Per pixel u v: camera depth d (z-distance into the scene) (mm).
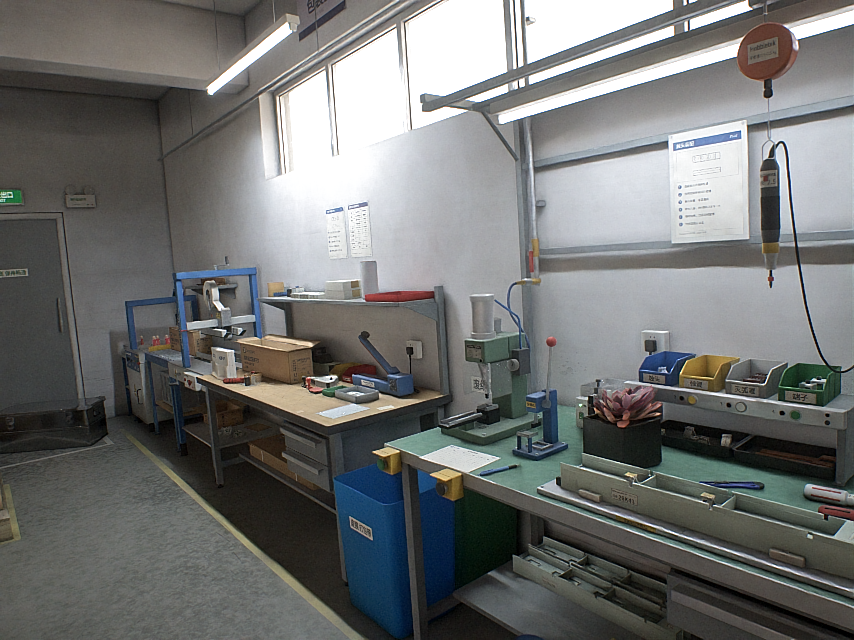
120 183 5854
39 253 5474
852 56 1439
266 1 3888
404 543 2120
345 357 3598
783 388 1466
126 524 3298
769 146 1622
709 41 1417
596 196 2086
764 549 1090
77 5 3508
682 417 1925
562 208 2208
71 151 5560
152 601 2491
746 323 1730
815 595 967
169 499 3640
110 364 5864
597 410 1622
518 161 2290
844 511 1201
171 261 6208
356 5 3088
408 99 3051
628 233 2004
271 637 2206
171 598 2509
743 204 1657
